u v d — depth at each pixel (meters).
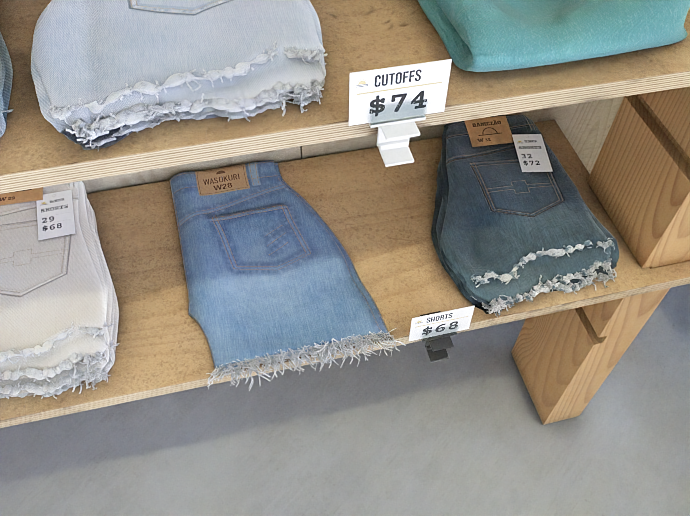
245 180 1.124
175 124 0.610
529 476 1.452
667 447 1.497
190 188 1.103
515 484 1.441
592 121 1.301
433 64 0.580
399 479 1.443
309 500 1.412
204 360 0.937
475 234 1.041
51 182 0.588
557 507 1.413
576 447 1.494
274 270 1.011
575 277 1.011
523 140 1.145
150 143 0.594
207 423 1.509
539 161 1.118
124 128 0.597
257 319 0.966
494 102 0.644
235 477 1.437
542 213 1.056
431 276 1.032
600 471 1.462
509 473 1.455
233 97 0.601
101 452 1.463
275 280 1.002
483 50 0.622
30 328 0.895
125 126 0.598
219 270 1.003
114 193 1.121
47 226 0.976
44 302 0.912
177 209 1.085
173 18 0.641
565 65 0.675
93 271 0.943
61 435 1.484
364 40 0.692
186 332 0.964
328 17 0.715
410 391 1.568
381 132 0.627
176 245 1.058
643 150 0.989
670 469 1.467
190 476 1.436
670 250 1.023
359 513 1.398
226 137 0.601
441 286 1.022
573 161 1.190
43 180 0.584
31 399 0.896
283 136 0.612
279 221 1.068
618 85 0.667
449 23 0.685
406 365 1.608
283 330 0.956
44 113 0.573
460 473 1.453
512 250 1.022
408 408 1.542
